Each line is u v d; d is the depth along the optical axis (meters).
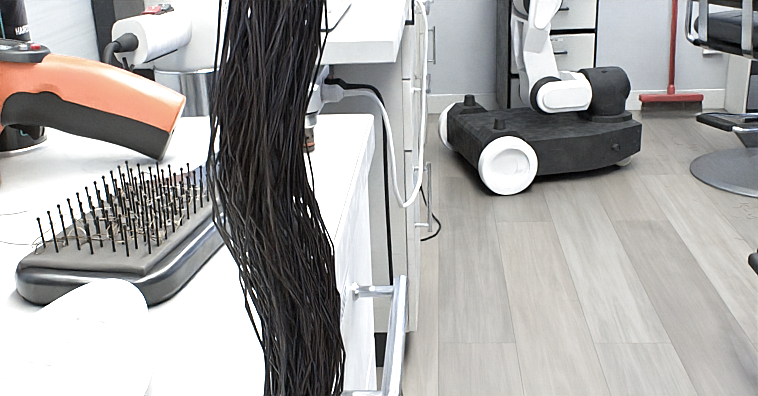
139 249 0.395
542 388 1.854
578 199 2.928
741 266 2.390
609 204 2.874
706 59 3.922
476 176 3.191
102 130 0.568
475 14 3.916
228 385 0.321
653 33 3.897
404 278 0.589
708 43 2.915
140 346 0.304
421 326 2.130
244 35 0.108
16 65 0.548
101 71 0.560
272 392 0.129
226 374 0.328
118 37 0.794
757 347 1.983
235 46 0.105
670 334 2.052
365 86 1.348
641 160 3.303
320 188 0.525
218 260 0.429
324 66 1.375
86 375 0.282
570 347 2.011
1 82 0.548
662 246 2.536
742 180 2.972
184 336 0.357
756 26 2.797
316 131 0.647
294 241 0.121
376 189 1.810
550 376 1.897
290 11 0.106
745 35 2.737
